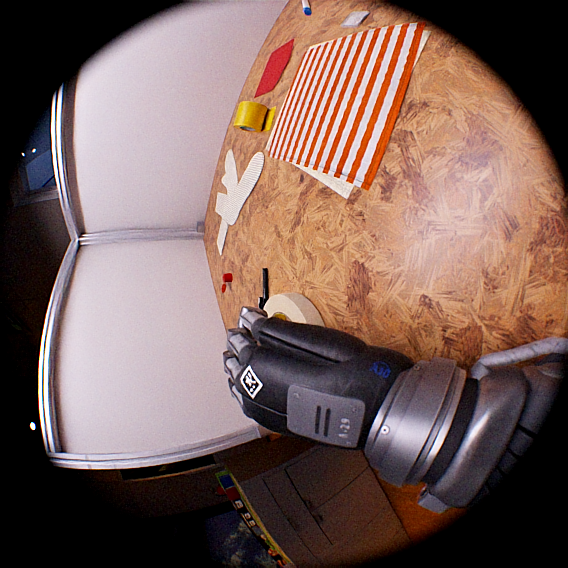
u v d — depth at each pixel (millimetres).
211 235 714
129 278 577
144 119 378
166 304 590
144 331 496
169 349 501
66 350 310
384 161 145
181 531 2917
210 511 3530
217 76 370
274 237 318
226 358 152
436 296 122
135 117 354
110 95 241
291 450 1048
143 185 562
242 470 870
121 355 412
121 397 339
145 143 446
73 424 203
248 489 655
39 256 528
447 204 106
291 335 101
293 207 268
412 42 64
